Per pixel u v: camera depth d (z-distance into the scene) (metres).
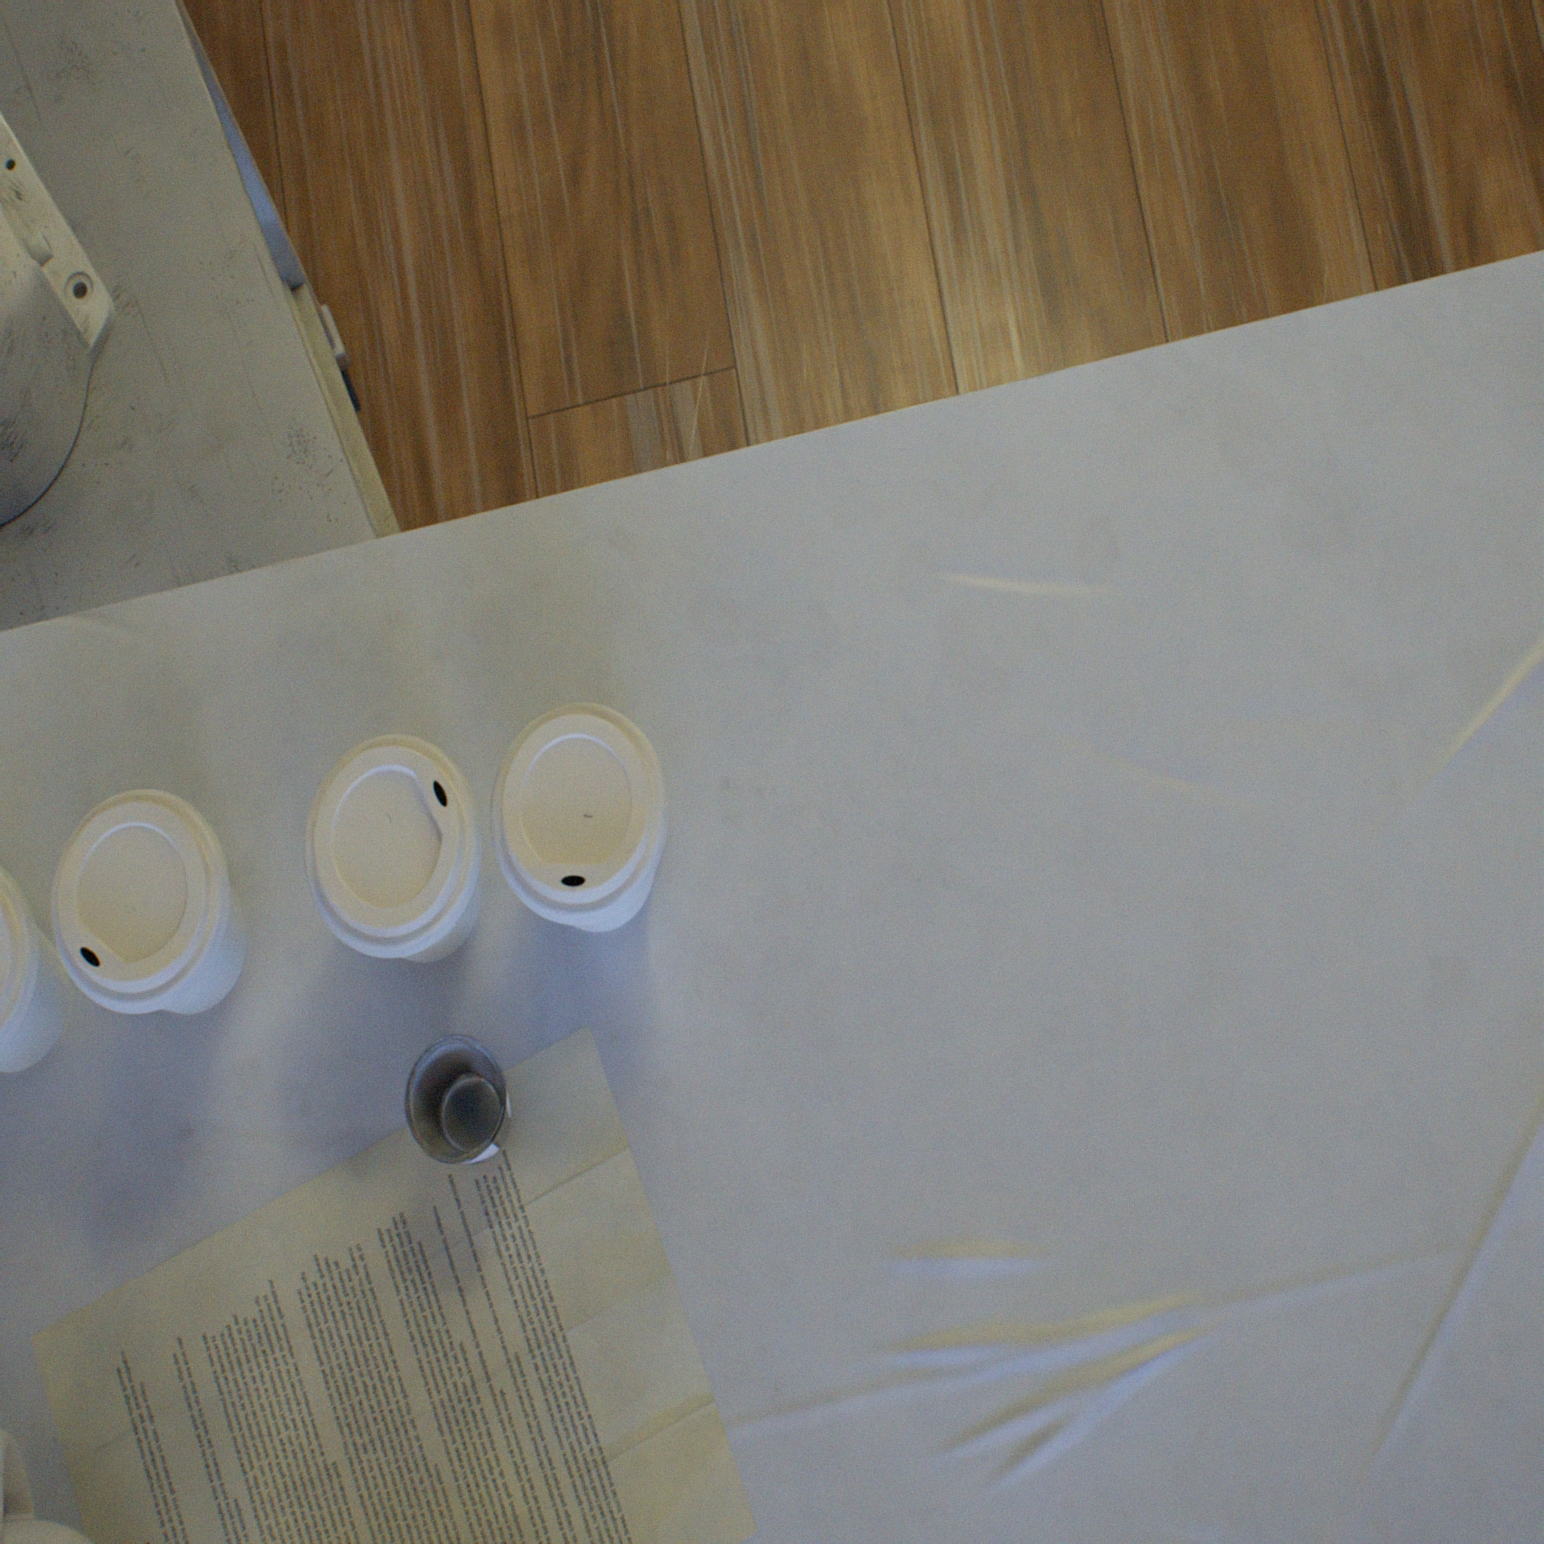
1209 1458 1.129
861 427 1.230
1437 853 1.179
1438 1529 1.119
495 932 1.188
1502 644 1.197
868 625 1.211
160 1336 1.156
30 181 1.417
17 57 1.442
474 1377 1.148
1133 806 1.189
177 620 1.223
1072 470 1.222
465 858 1.100
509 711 1.209
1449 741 1.189
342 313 2.070
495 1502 1.136
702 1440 1.138
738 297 2.060
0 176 1.418
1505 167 2.058
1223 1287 1.143
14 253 1.321
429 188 2.089
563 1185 1.163
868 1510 1.130
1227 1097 1.160
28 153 1.430
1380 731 1.191
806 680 1.206
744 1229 1.157
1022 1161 1.158
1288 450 1.220
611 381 2.050
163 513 1.385
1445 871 1.177
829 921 1.183
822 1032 1.173
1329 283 2.044
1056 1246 1.150
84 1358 1.156
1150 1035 1.167
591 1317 1.151
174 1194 1.169
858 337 2.049
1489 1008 1.164
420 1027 1.180
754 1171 1.162
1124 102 2.081
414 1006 1.182
